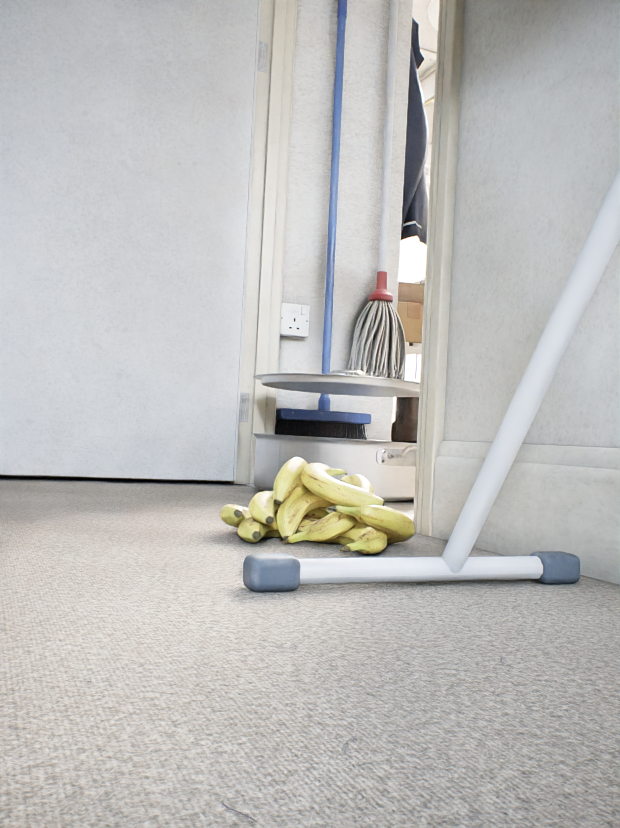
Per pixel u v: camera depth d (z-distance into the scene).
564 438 0.887
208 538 0.964
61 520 1.074
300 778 0.300
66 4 1.831
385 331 2.195
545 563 0.757
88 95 1.848
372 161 2.285
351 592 0.668
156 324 1.905
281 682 0.415
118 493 1.565
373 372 2.219
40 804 0.271
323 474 0.956
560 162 0.922
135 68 1.891
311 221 2.210
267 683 0.412
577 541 0.841
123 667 0.427
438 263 1.127
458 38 1.131
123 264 1.876
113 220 1.868
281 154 2.080
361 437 2.200
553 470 0.884
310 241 2.208
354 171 2.262
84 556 0.785
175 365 1.922
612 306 0.831
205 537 0.972
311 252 2.209
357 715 0.371
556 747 0.346
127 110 1.882
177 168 1.928
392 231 2.309
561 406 0.894
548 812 0.284
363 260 2.272
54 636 0.483
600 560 0.809
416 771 0.312
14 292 1.782
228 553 0.851
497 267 1.023
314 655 0.469
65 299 1.825
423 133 2.472
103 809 0.269
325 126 2.228
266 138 2.064
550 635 0.553
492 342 1.023
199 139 1.949
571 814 0.284
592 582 0.788
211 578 0.700
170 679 0.411
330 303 2.169
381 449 1.650
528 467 0.925
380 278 2.227
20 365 1.786
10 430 1.777
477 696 0.409
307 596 0.642
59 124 1.823
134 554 0.813
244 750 0.324
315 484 0.944
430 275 1.150
